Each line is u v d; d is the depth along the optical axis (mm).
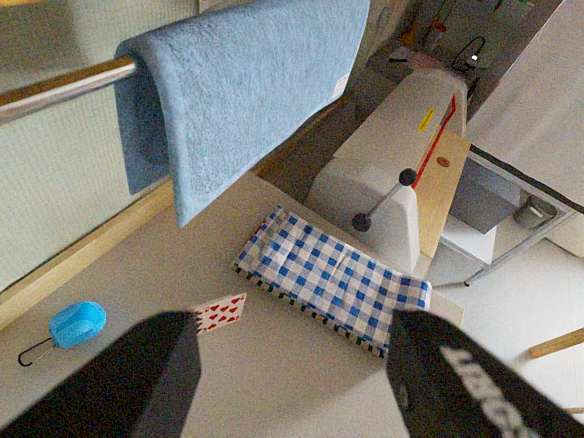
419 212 896
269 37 217
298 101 308
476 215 1847
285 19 227
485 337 1725
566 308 2024
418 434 79
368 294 579
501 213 1765
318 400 483
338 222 781
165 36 158
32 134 340
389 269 629
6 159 331
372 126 890
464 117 1215
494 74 1448
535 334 1829
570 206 1364
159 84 157
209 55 177
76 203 447
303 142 1204
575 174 1282
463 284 1920
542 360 1730
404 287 600
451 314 646
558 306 2017
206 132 203
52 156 375
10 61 286
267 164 1001
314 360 518
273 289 555
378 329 539
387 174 712
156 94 204
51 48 309
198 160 212
